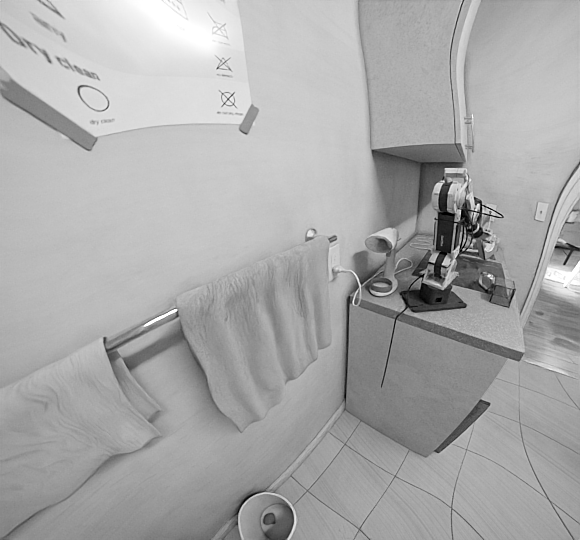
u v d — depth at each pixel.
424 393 0.686
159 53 0.173
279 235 0.443
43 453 0.134
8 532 0.145
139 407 0.240
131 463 0.266
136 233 0.241
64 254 0.172
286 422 0.680
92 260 0.204
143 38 0.160
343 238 0.654
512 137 0.743
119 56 0.152
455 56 0.342
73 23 0.134
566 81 0.585
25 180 0.132
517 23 0.606
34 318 0.154
